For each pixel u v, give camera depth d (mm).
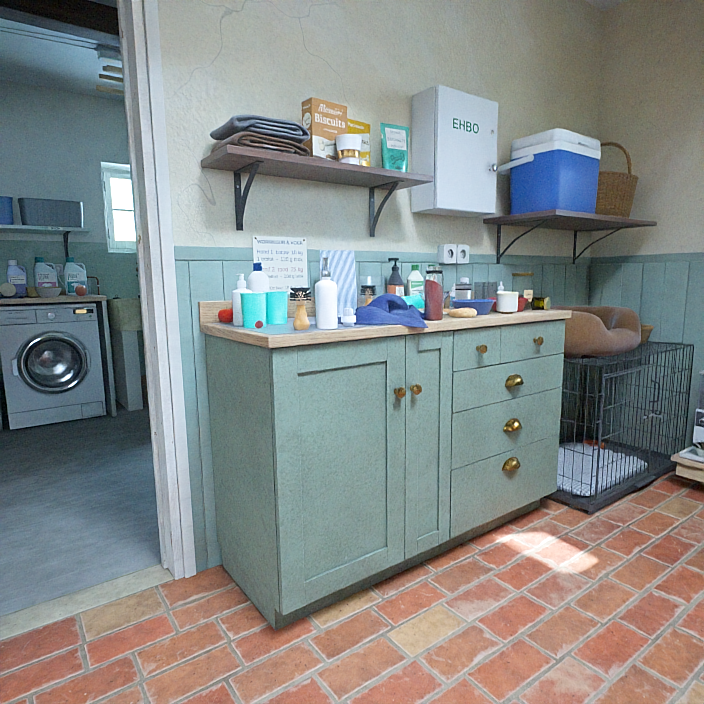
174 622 1457
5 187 3621
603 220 2284
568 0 2539
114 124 3985
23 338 3314
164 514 1689
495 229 2415
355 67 1845
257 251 1689
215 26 1535
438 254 2188
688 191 2497
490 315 1756
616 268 2817
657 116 2574
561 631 1395
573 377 2975
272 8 1634
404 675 1248
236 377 1429
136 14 1396
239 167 1554
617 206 2446
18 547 1878
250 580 1533
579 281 2891
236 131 1439
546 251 2679
